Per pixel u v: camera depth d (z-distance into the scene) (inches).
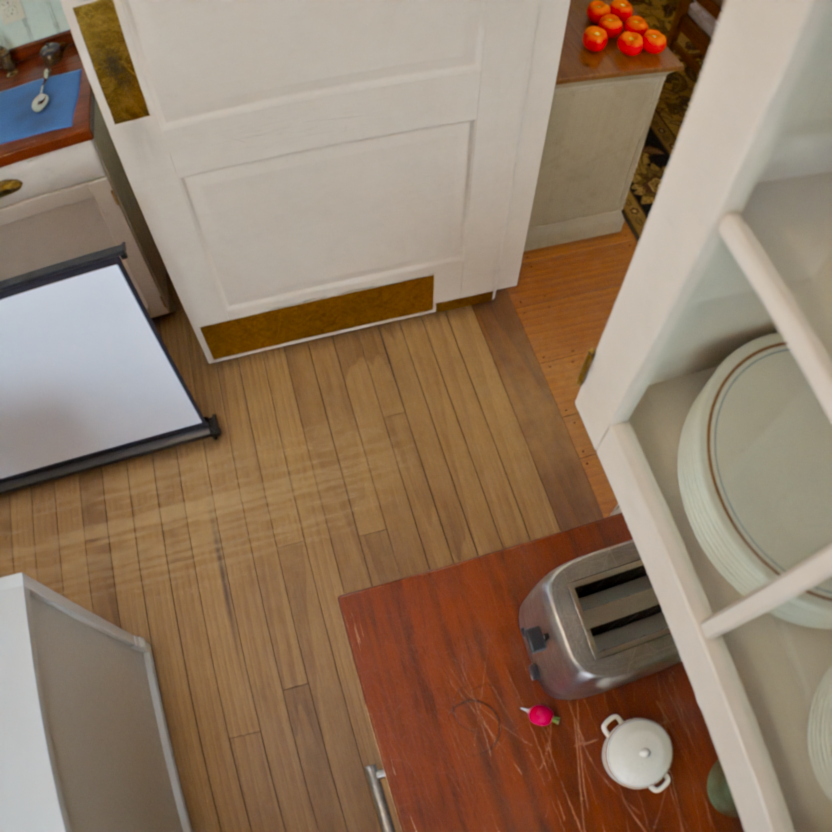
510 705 39.69
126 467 85.25
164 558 79.92
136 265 81.95
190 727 70.99
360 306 90.24
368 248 81.38
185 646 75.18
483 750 38.46
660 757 35.27
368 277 86.08
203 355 93.01
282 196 70.72
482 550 80.99
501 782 37.59
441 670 40.66
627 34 75.93
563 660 34.46
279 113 61.55
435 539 81.57
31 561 79.14
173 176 64.11
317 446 86.97
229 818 66.56
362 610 42.32
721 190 14.77
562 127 83.12
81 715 52.08
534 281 99.25
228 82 57.26
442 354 93.37
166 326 95.19
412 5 55.51
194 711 72.00
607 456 25.38
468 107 66.85
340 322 92.03
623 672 33.57
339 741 70.82
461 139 70.67
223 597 77.95
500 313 96.57
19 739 42.88
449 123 68.06
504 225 84.14
